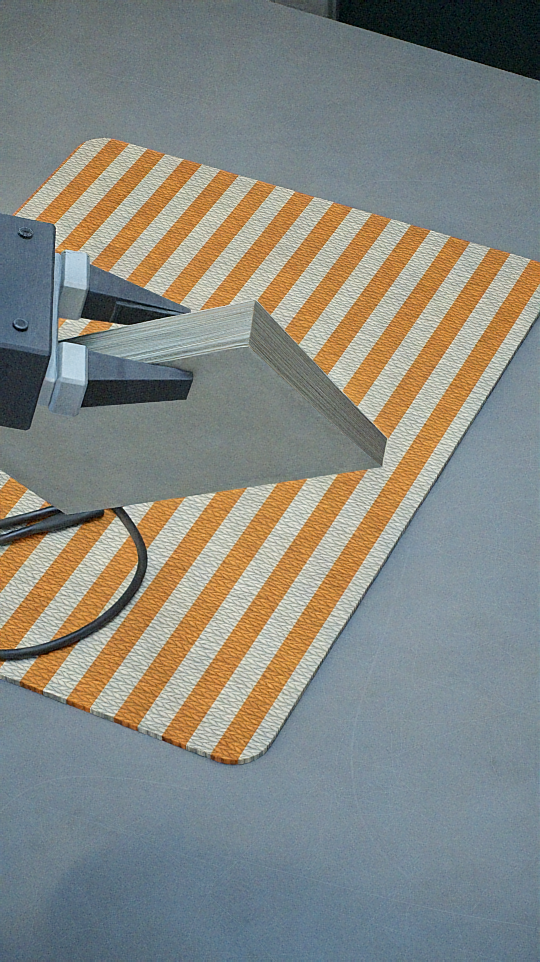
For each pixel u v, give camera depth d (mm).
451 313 1475
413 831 1164
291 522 1328
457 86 1683
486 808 1176
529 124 1646
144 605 1276
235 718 1215
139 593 1283
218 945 1110
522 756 1202
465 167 1605
